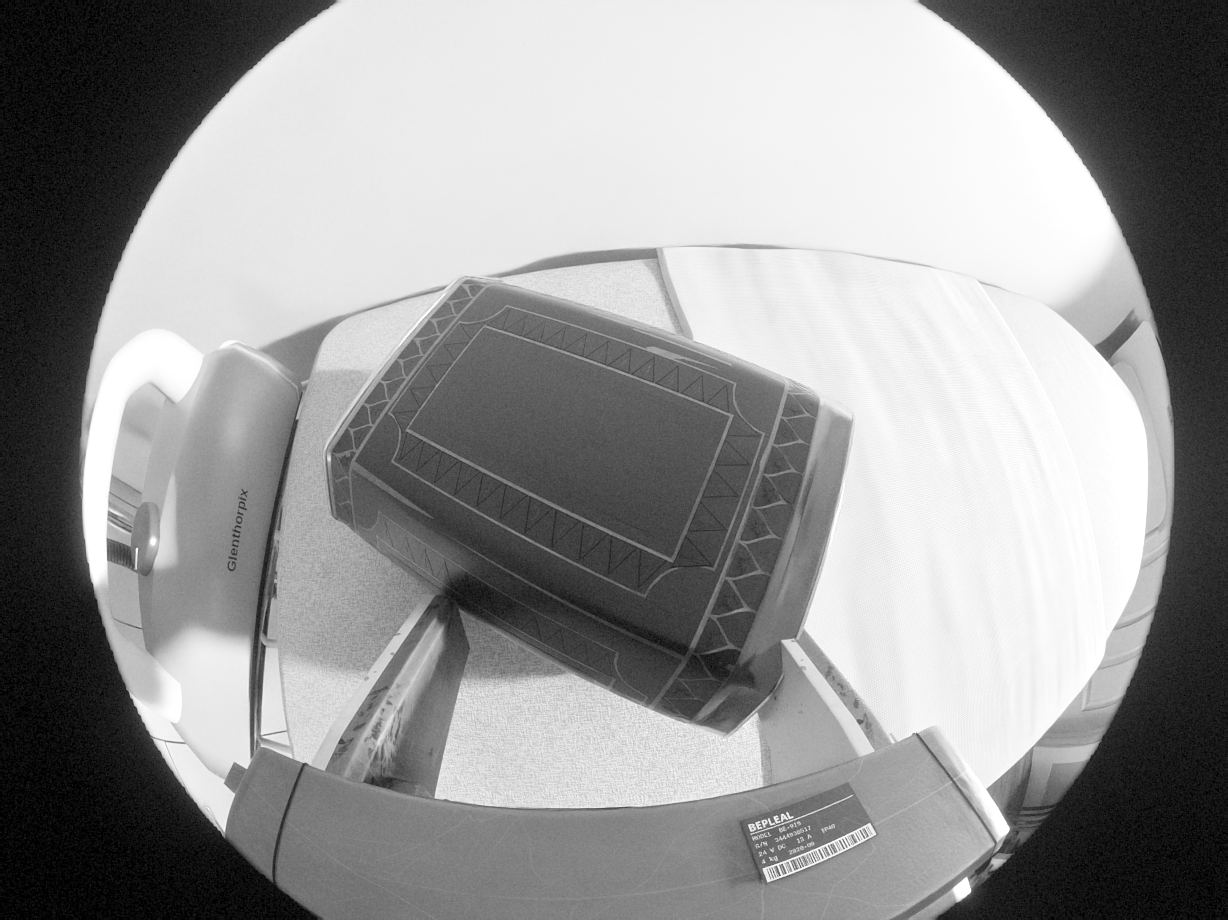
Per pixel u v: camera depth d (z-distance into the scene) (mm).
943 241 243
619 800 118
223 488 134
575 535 80
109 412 58
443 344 102
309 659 132
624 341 100
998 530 160
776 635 71
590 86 137
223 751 90
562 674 139
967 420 188
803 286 222
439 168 164
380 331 205
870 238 249
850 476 172
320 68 75
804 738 56
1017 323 236
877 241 252
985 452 180
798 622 72
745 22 101
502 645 143
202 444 123
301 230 163
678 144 177
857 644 142
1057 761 474
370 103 111
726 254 229
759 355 198
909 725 125
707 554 78
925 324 218
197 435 121
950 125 134
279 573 148
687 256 227
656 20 103
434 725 64
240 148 87
